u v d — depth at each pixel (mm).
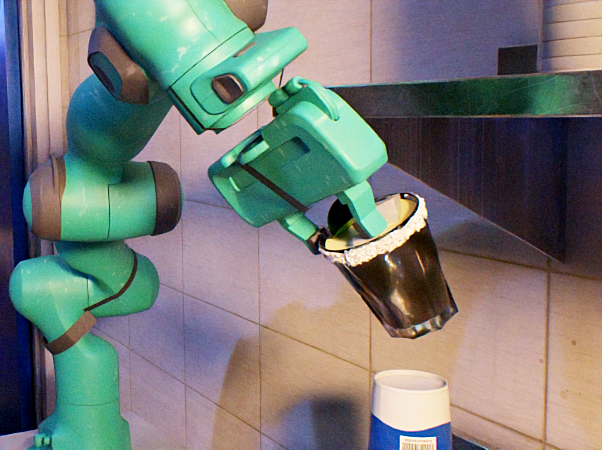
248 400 1603
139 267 1430
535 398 988
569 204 929
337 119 633
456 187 883
